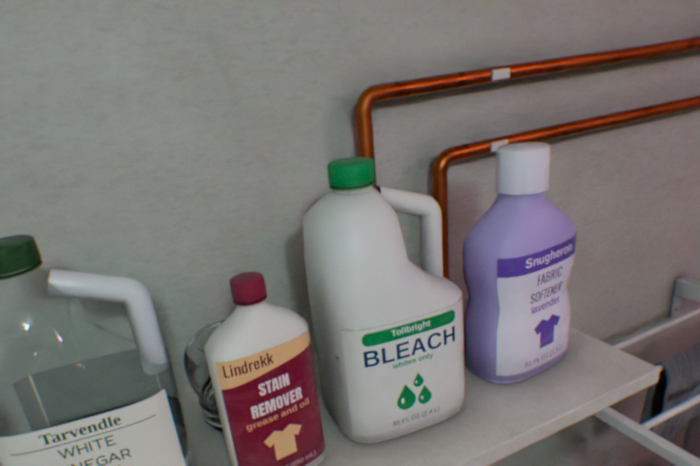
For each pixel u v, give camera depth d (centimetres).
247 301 43.5
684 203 109.6
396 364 50.7
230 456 48.5
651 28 90.2
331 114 69.8
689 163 106.2
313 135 69.6
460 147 75.3
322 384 58.7
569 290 102.2
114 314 65.4
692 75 98.4
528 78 82.1
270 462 48.2
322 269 48.2
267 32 63.1
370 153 68.7
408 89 68.3
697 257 117.9
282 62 64.9
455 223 84.8
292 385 46.9
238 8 60.9
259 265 71.9
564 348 63.6
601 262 103.7
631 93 93.0
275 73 65.0
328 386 55.9
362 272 46.6
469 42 75.6
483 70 72.9
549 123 86.8
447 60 74.9
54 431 41.2
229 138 64.9
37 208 58.2
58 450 41.9
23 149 55.9
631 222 104.0
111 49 56.6
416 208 51.7
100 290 42.8
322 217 47.9
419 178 79.0
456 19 73.6
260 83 64.5
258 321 44.3
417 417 53.9
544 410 56.0
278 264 73.1
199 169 64.5
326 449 54.0
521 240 54.6
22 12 52.4
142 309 44.4
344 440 54.9
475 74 72.2
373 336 48.8
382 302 48.0
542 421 54.4
